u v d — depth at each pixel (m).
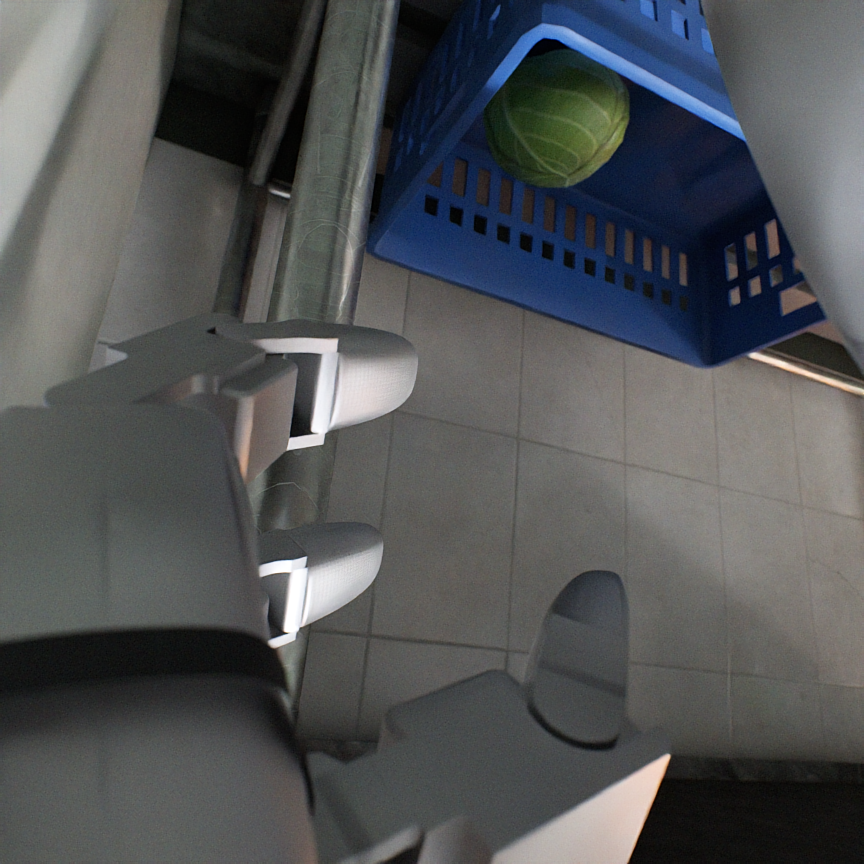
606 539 1.060
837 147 0.085
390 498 0.929
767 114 0.099
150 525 0.077
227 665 0.063
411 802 0.083
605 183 0.935
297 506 0.264
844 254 0.085
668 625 1.064
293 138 1.025
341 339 0.161
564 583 1.006
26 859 0.053
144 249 0.883
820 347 1.422
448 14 0.719
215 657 0.064
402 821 0.081
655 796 0.796
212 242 0.924
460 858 0.086
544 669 0.110
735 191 0.928
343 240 0.306
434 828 0.081
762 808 0.780
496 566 0.967
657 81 0.528
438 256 0.823
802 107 0.091
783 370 1.273
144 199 0.901
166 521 0.078
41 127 0.301
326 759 0.091
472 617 0.931
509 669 0.932
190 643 0.064
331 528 0.191
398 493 0.936
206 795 0.060
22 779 0.056
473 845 0.082
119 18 0.418
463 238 0.846
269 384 0.130
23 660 0.058
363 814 0.081
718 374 1.270
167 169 0.927
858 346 0.087
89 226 0.494
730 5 0.113
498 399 1.048
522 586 0.976
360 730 0.829
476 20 0.647
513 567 0.978
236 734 0.065
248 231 0.870
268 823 0.062
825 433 1.352
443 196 0.848
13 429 0.087
